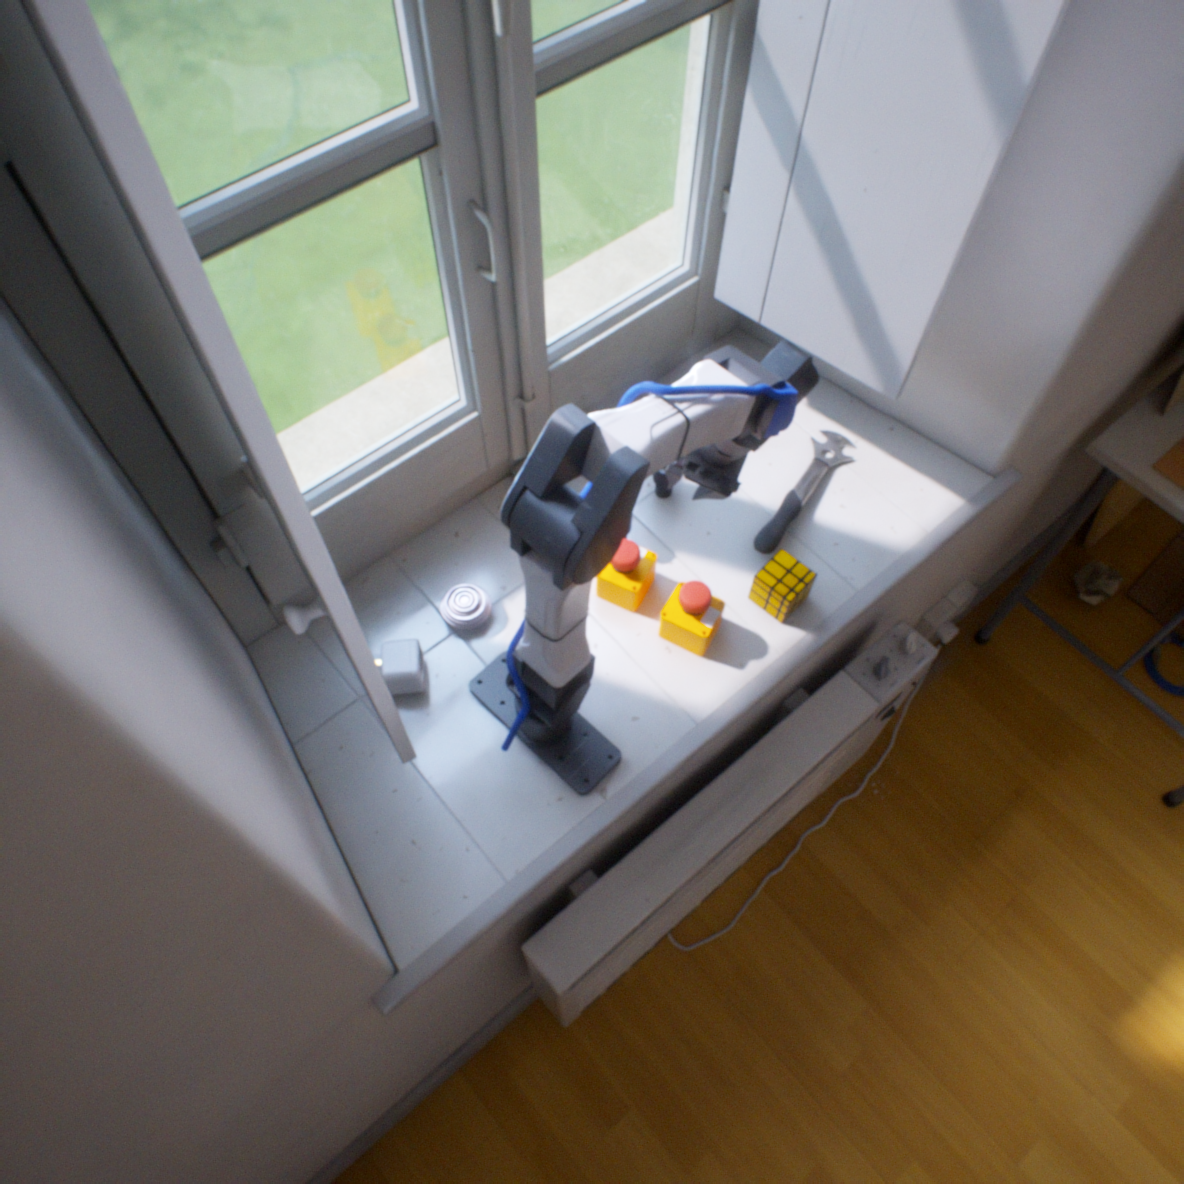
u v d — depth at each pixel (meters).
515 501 0.810
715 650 1.193
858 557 1.266
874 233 1.047
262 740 0.883
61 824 0.417
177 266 0.409
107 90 0.342
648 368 1.373
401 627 1.199
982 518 1.499
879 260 1.068
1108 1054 1.741
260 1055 0.866
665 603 1.225
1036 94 0.954
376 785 1.099
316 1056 1.008
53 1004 0.528
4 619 0.333
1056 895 1.879
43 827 0.410
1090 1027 1.762
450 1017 1.382
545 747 1.115
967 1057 1.733
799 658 1.191
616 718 1.146
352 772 1.105
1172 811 1.968
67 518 0.524
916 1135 1.670
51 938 0.478
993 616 2.061
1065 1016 1.770
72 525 0.528
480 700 1.146
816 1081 1.708
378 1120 1.574
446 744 1.125
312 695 1.151
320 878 0.797
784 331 1.240
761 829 1.457
